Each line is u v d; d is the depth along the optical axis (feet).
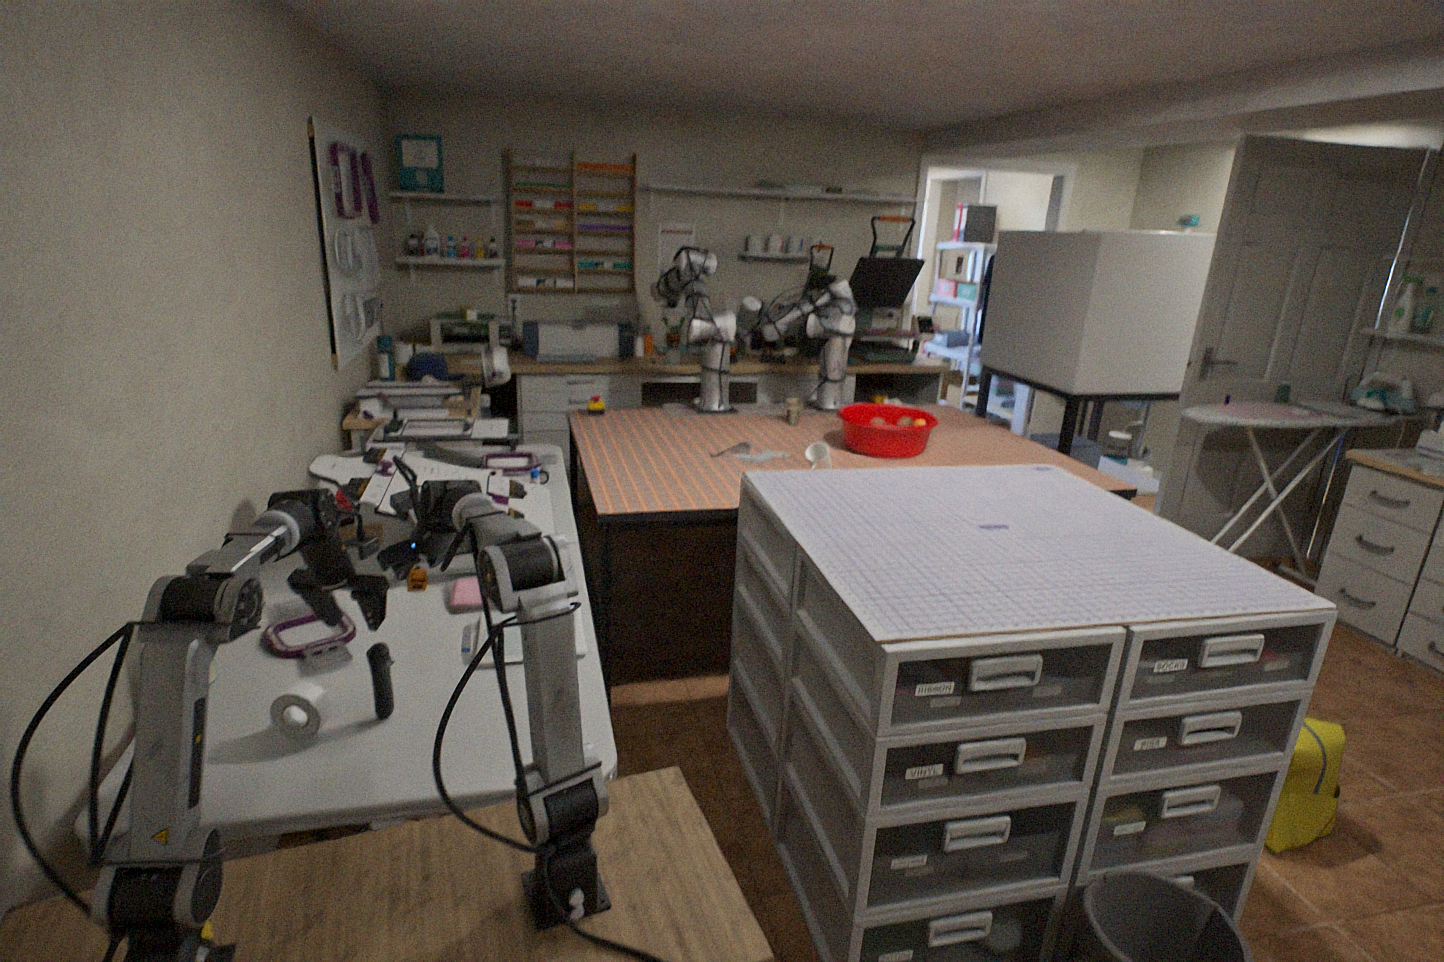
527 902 3.121
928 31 7.718
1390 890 6.647
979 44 8.169
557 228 14.386
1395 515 10.336
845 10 7.087
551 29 8.378
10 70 3.488
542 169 14.067
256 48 6.845
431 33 8.849
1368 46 7.519
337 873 3.215
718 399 11.633
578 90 12.607
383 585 3.822
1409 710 9.241
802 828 6.243
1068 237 12.790
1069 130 11.662
